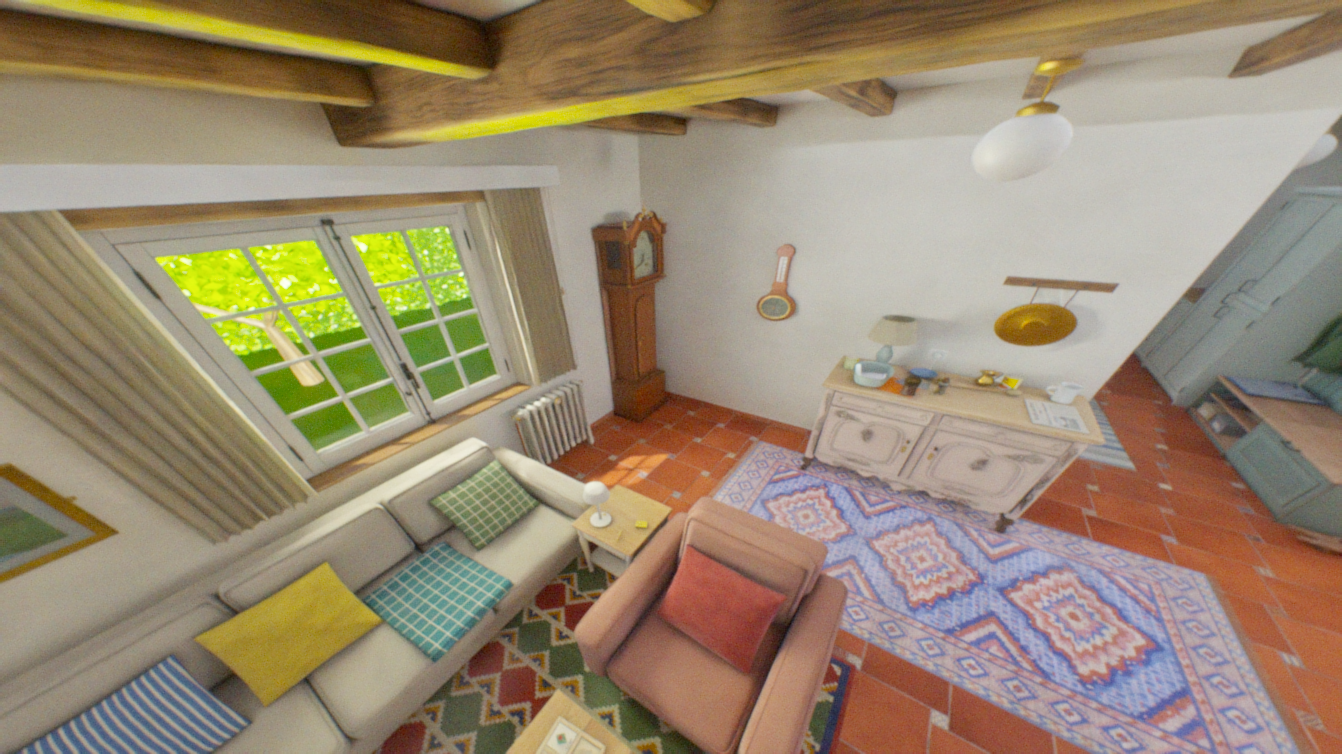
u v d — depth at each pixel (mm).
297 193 1350
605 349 3295
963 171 1947
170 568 1540
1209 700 1604
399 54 810
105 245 1221
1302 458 2370
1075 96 1642
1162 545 2259
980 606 1981
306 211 1486
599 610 1528
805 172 2308
